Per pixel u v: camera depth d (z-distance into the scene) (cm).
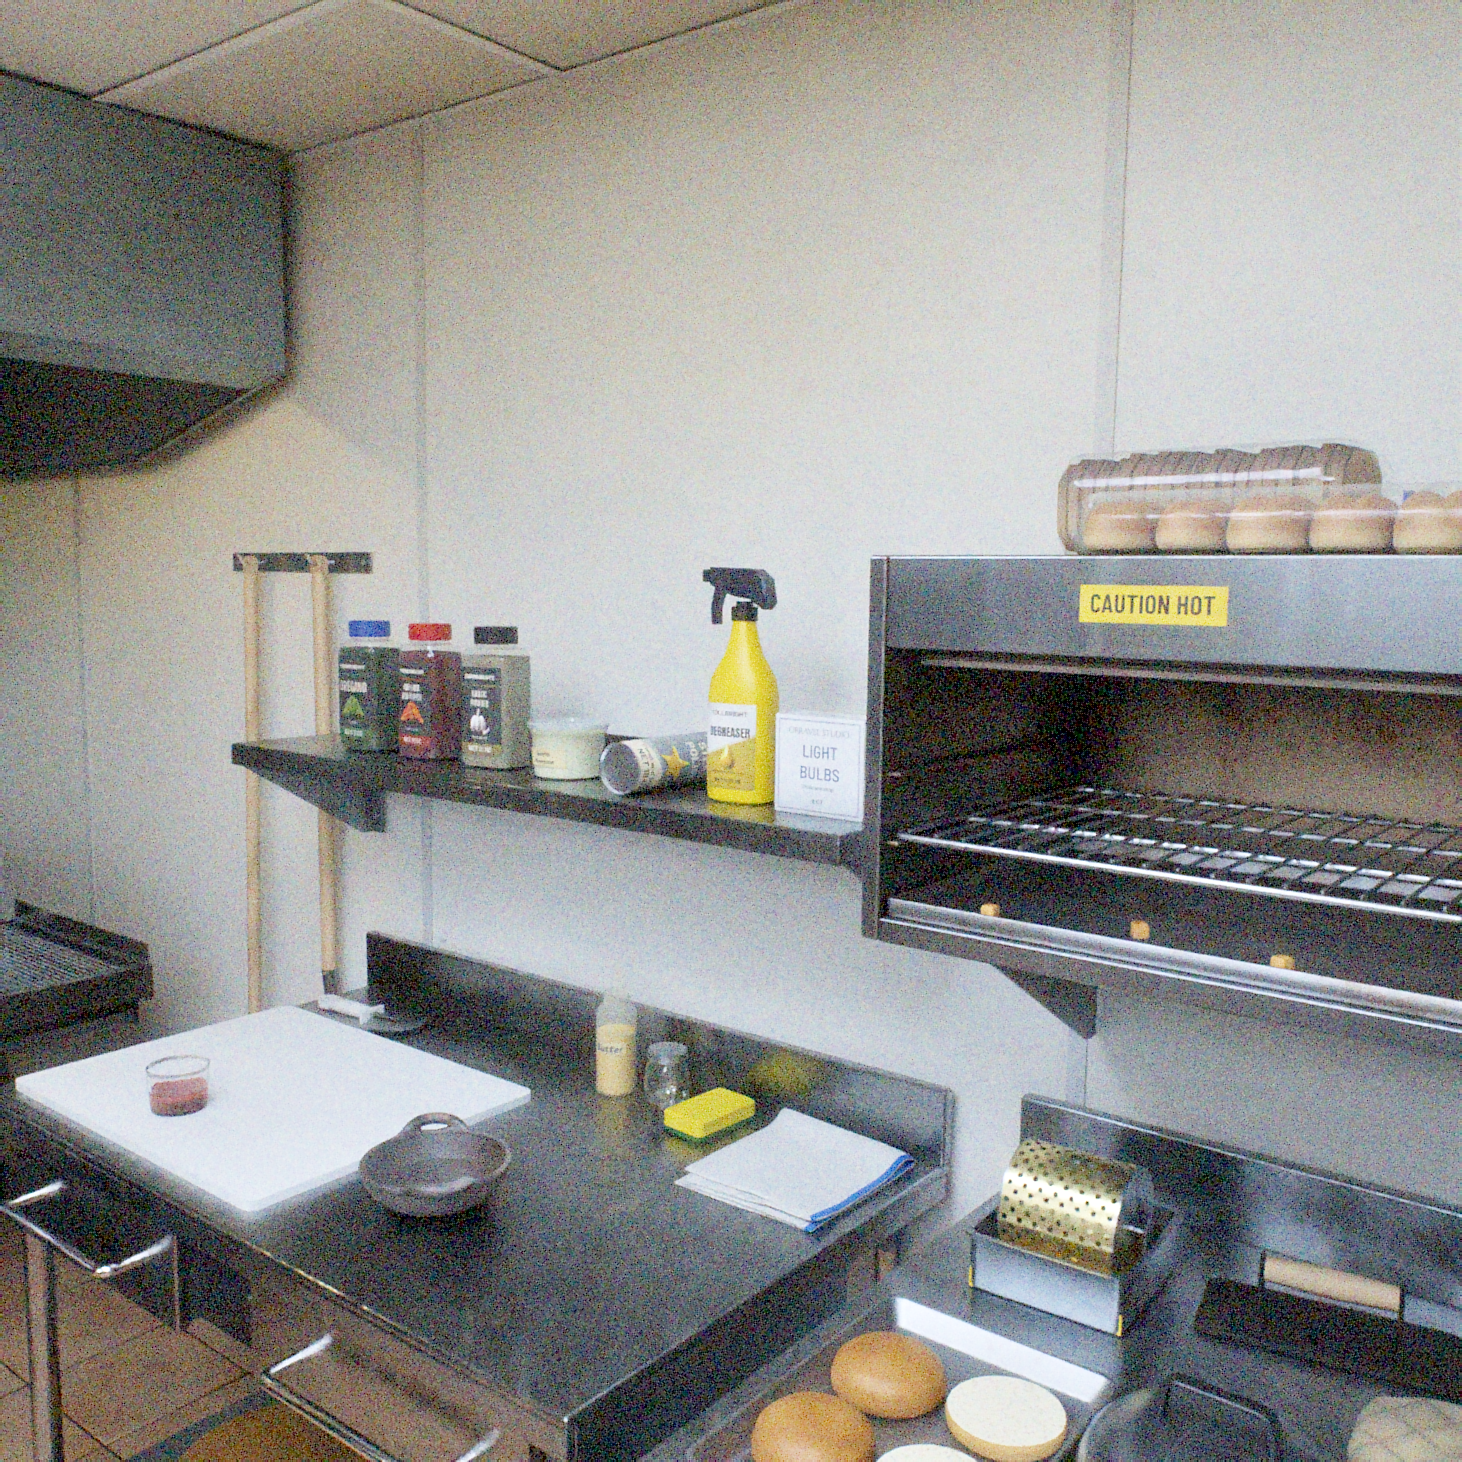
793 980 189.5
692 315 191.1
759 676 164.4
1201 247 146.7
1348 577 98.2
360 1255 148.5
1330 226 138.5
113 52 195.9
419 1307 138.0
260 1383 143.6
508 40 189.3
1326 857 141.2
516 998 221.2
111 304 218.0
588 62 197.0
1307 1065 146.7
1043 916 126.1
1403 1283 139.6
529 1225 155.8
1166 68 147.5
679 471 194.9
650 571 199.9
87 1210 176.9
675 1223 156.8
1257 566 102.1
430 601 231.7
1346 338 138.4
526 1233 153.9
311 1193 163.2
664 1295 141.0
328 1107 186.4
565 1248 150.6
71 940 280.8
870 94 170.5
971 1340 127.4
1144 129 149.5
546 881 219.3
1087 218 154.3
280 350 242.5
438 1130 168.9
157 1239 165.8
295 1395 140.5
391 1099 189.6
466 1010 229.4
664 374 195.2
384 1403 138.7
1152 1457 102.1
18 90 204.4
